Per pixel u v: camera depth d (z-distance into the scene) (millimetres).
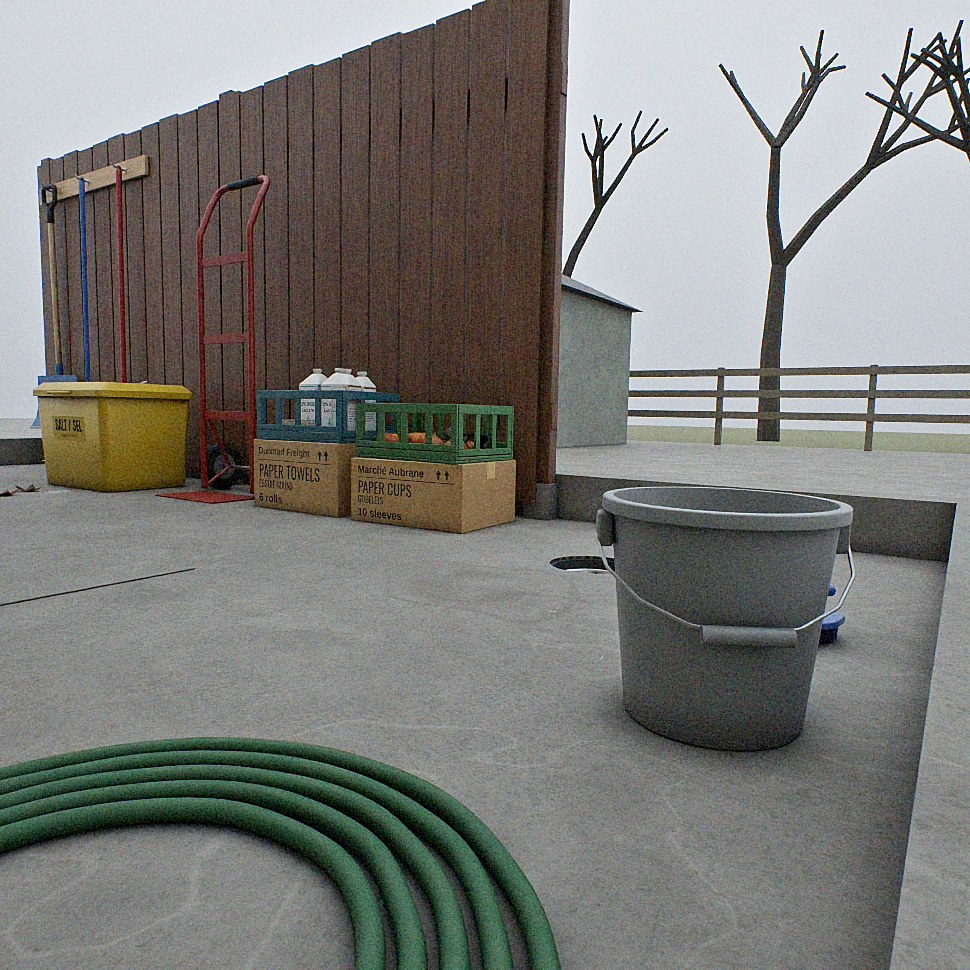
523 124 2282
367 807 594
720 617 718
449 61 2421
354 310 2748
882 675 978
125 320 3631
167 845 565
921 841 336
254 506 2541
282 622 1164
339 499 2314
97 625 1127
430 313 2550
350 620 1183
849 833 602
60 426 2981
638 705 801
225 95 3075
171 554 1683
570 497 2365
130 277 3578
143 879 524
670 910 503
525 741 758
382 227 2639
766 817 623
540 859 558
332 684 905
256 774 644
